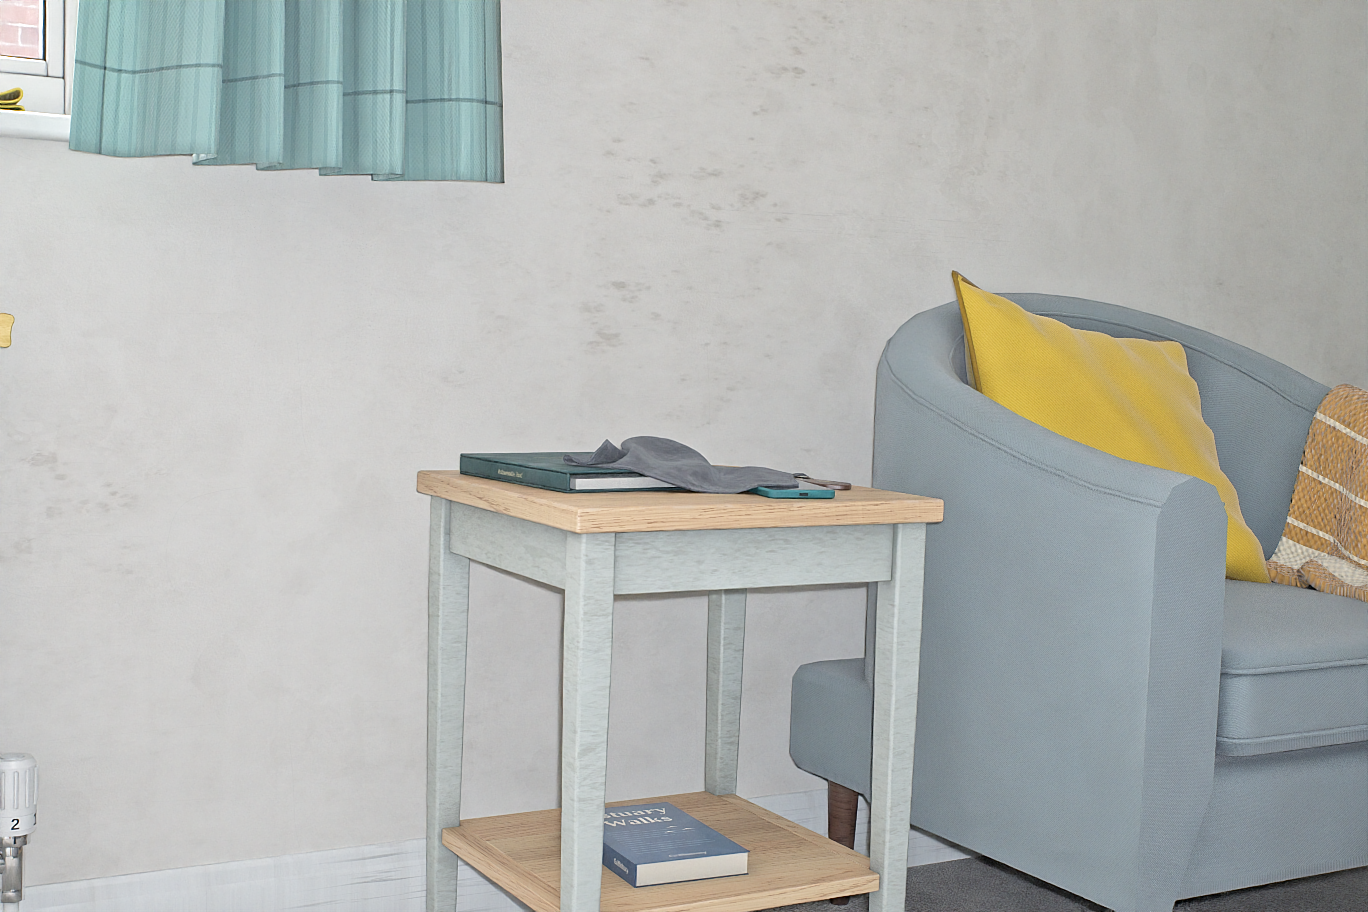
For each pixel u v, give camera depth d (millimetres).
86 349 1814
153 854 1890
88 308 1812
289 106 1810
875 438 2094
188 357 1867
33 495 1799
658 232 2139
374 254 1961
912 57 2308
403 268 1979
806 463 2274
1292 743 1771
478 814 2079
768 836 1929
